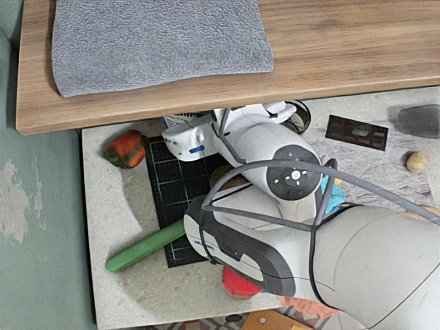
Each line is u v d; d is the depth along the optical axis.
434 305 0.273
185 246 0.874
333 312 0.828
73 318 0.749
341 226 0.385
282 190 0.521
